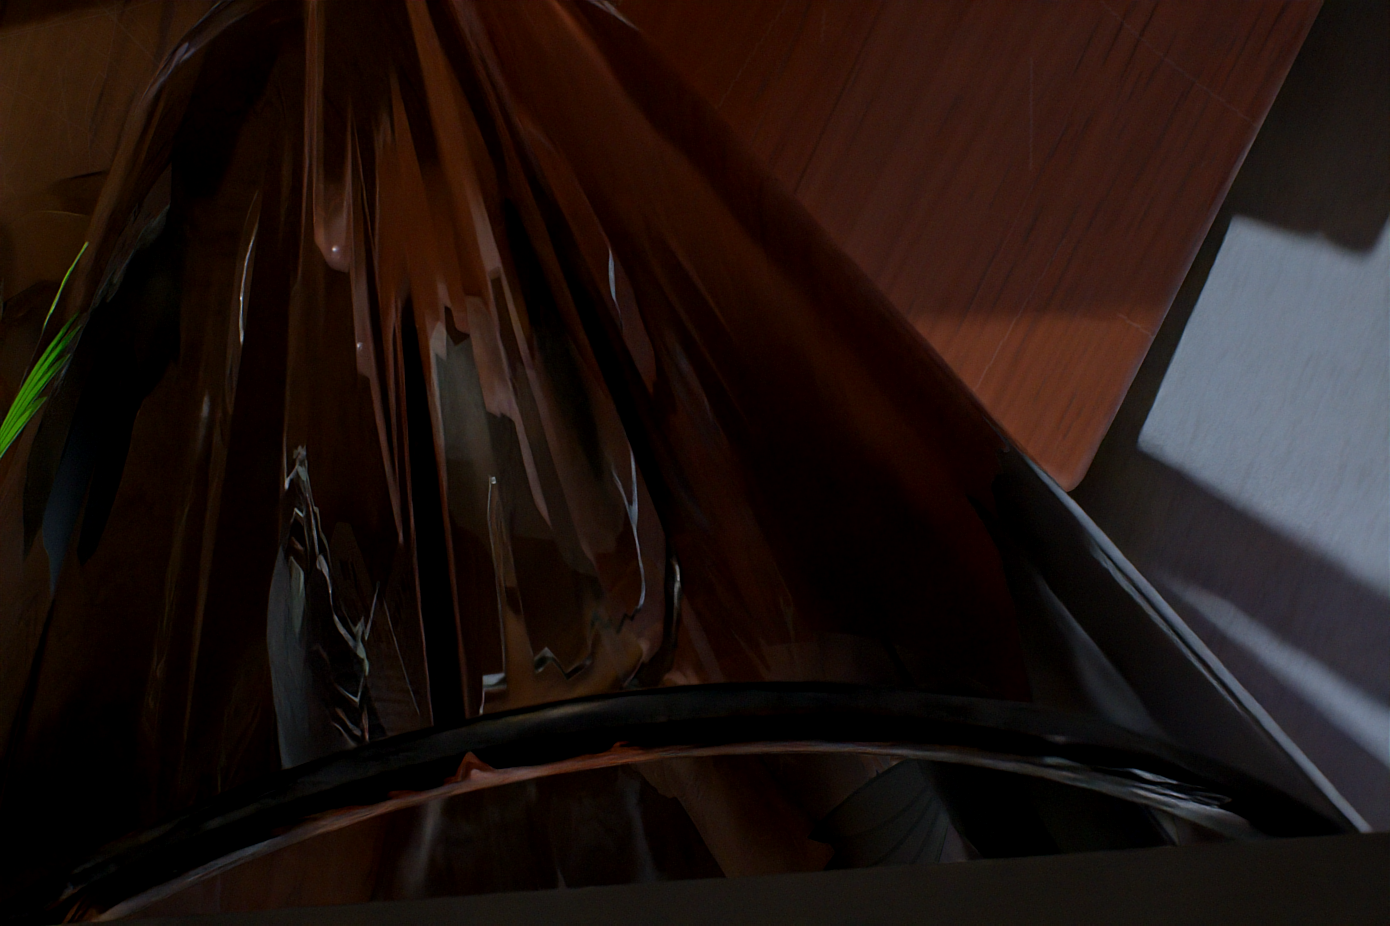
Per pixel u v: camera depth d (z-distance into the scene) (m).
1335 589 0.360
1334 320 0.379
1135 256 0.291
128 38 0.321
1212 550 0.392
